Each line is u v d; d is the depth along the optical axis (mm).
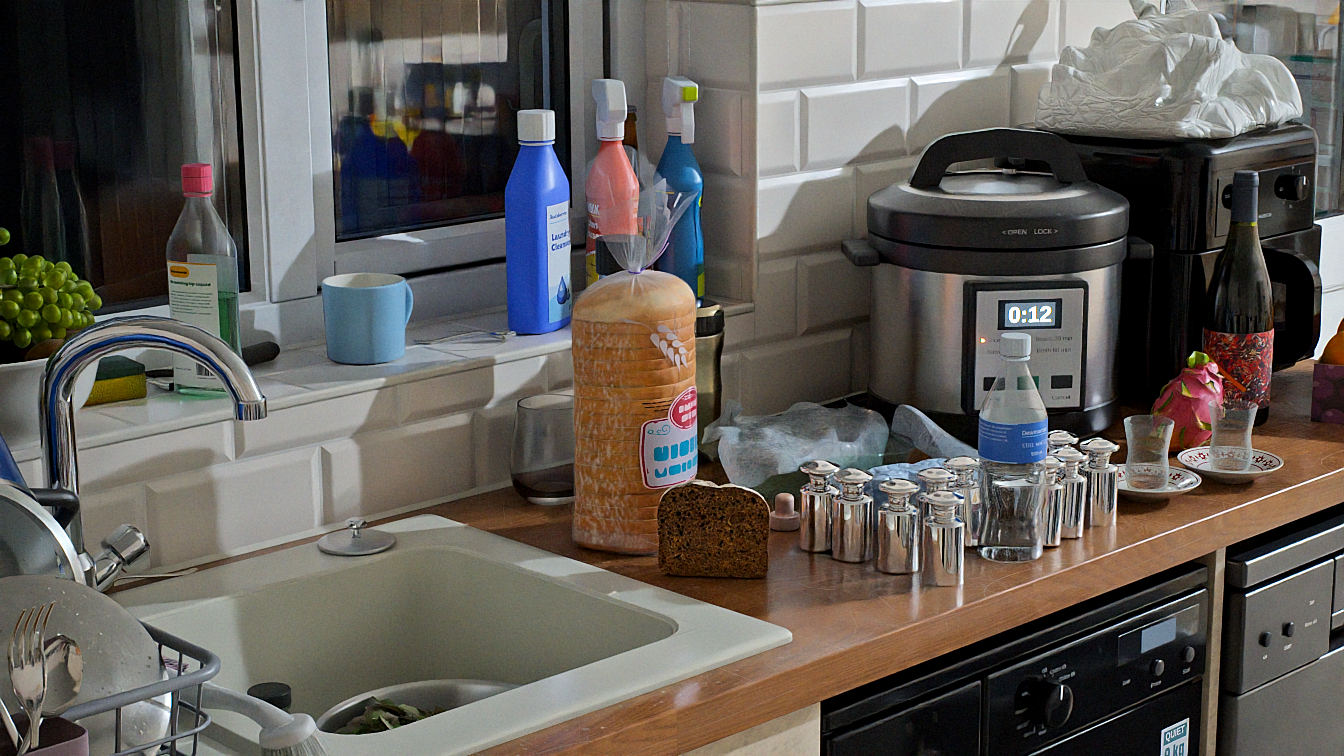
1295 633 2470
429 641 2224
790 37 2642
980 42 2885
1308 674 2513
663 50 2714
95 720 1588
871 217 2605
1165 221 2681
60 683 1517
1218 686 2417
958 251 2503
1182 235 2678
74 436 1966
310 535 2271
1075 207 2513
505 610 2163
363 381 2294
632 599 2048
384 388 2313
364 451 2307
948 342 2535
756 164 2636
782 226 2684
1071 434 2309
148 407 2194
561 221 2508
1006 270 2495
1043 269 2498
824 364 2777
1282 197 2780
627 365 2160
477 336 2502
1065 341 2507
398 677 2212
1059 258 2500
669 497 2119
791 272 2708
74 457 1968
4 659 1583
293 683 2126
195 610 2042
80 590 1648
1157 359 2719
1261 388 2652
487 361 2400
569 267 2541
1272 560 2411
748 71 2618
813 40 2670
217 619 2060
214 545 2199
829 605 2052
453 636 2220
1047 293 2493
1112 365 2599
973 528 2205
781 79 2643
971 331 2498
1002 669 2145
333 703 2161
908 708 2053
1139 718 2328
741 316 2661
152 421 2140
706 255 2725
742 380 2684
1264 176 2744
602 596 2063
